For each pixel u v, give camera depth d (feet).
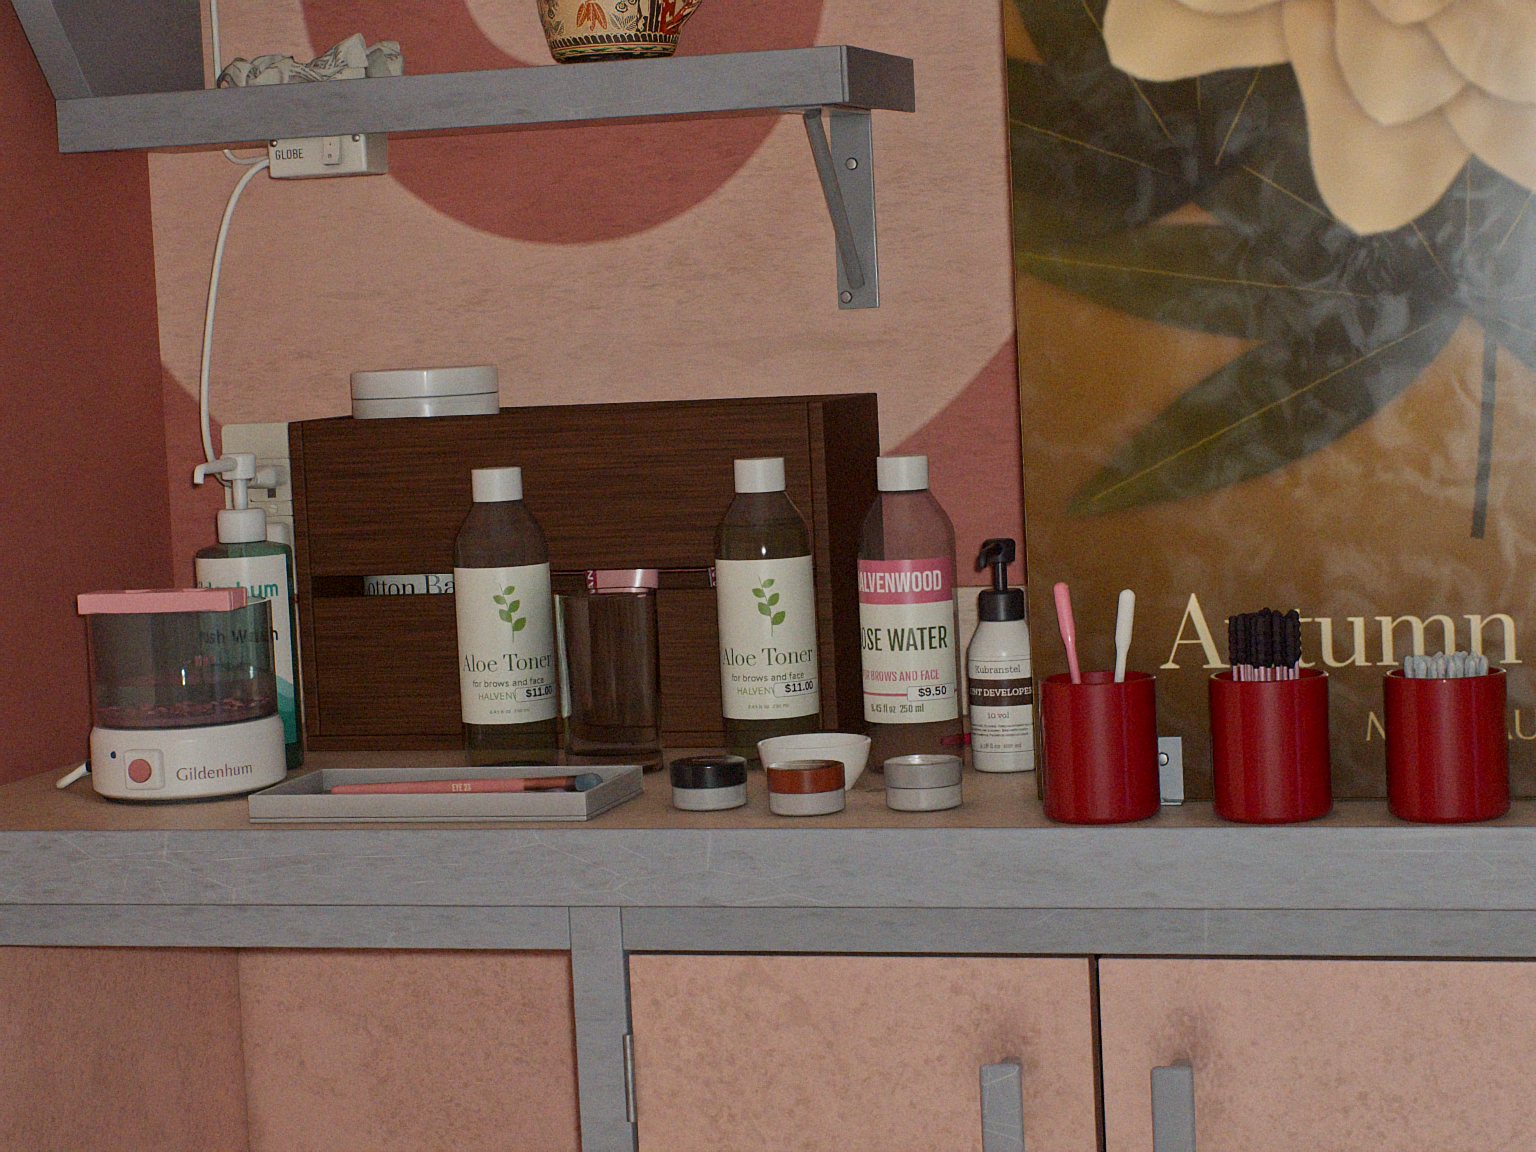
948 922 5.981
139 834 6.324
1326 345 5.916
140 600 6.695
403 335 7.778
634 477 7.102
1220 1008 5.866
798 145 7.480
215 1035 7.823
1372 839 5.688
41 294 7.408
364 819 6.291
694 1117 6.153
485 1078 7.802
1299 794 5.763
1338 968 5.803
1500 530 5.862
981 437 7.425
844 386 7.500
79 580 7.542
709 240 7.556
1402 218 5.860
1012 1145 5.872
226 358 7.906
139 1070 7.462
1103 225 6.005
